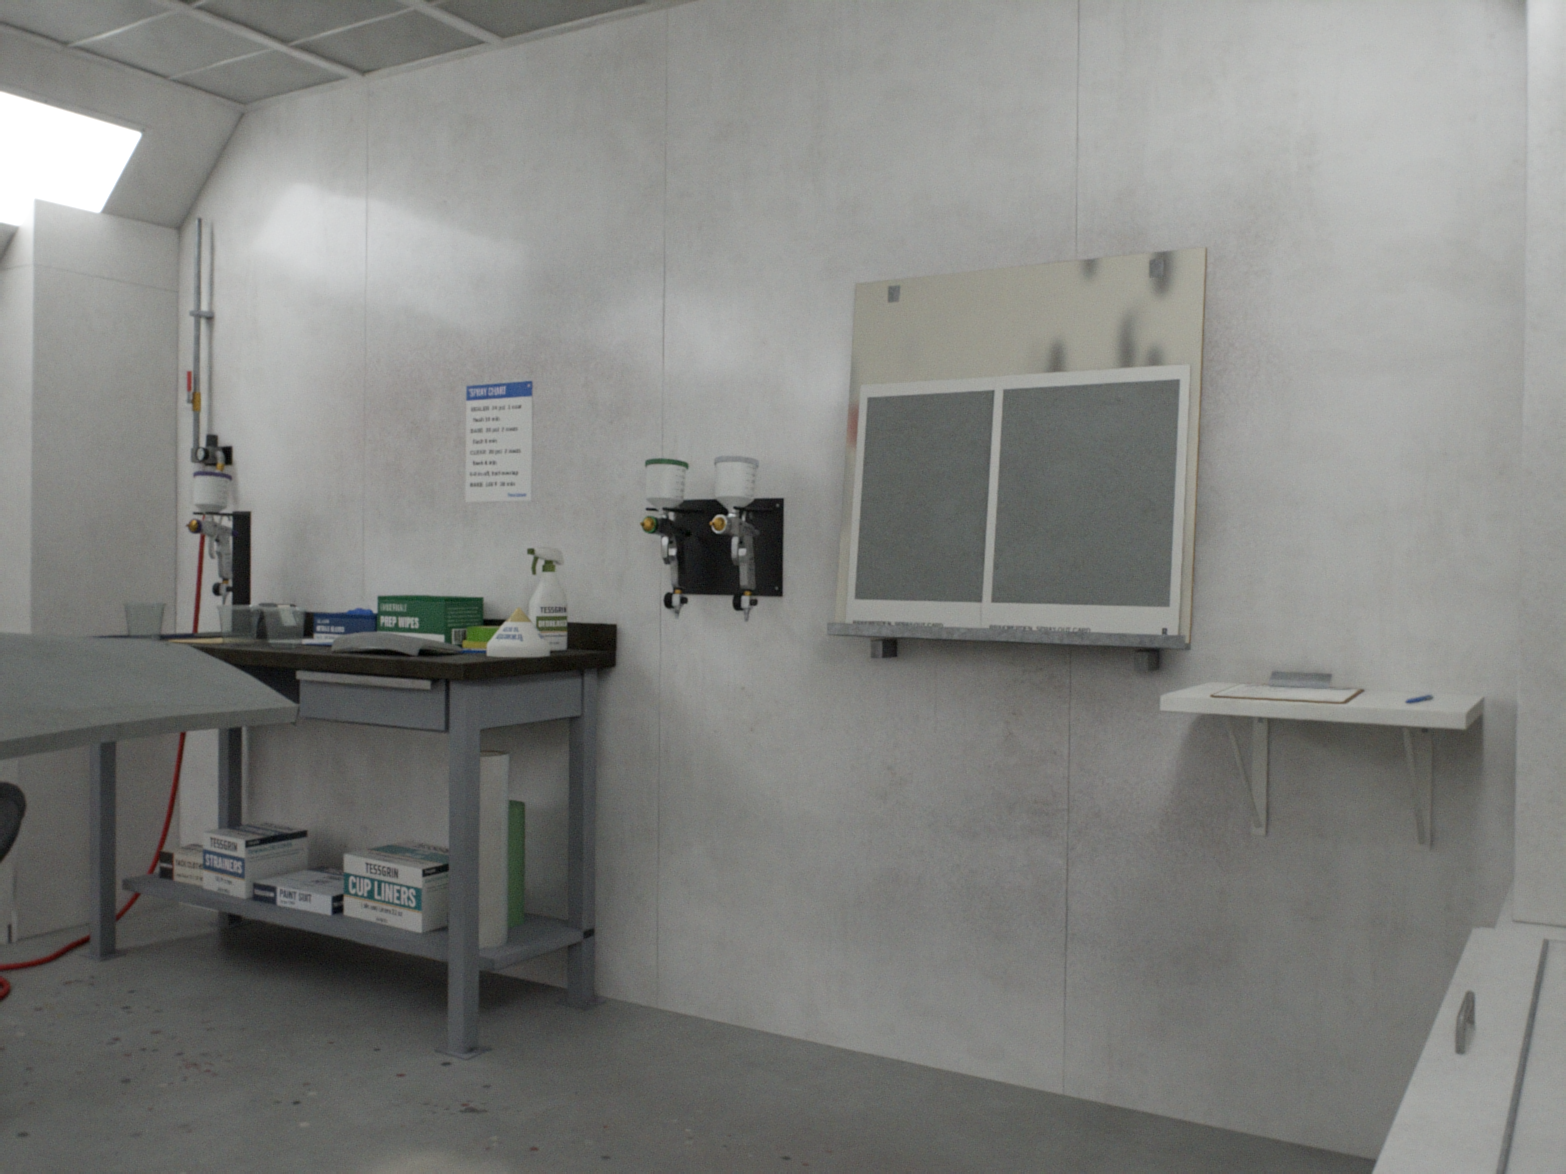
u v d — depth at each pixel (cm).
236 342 432.8
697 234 342.4
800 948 328.4
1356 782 264.5
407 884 346.4
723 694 339.2
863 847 319.6
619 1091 294.2
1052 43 294.9
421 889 343.5
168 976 370.1
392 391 397.4
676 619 346.4
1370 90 262.4
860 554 310.9
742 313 335.8
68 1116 275.6
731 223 337.3
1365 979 263.8
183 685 176.6
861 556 310.7
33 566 407.8
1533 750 205.9
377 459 400.6
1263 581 273.3
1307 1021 269.3
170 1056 310.4
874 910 318.2
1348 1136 265.4
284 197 421.0
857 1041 320.7
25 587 408.4
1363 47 262.9
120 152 413.0
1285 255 270.7
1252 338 274.0
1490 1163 120.7
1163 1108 284.0
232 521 410.7
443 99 386.6
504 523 375.6
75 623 419.4
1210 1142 270.7
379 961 387.5
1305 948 269.5
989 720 303.4
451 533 385.7
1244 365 274.9
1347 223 264.7
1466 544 254.4
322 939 409.1
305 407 416.4
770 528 331.5
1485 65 252.1
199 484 394.7
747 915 336.0
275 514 423.7
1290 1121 271.0
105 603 427.7
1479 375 253.1
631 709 353.8
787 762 330.0
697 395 342.7
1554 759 204.5
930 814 310.8
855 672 320.4
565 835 365.2
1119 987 288.7
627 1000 355.0
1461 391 254.7
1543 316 204.8
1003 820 301.8
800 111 327.1
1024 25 298.2
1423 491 258.2
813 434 325.8
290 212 419.6
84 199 417.2
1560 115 203.4
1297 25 269.1
